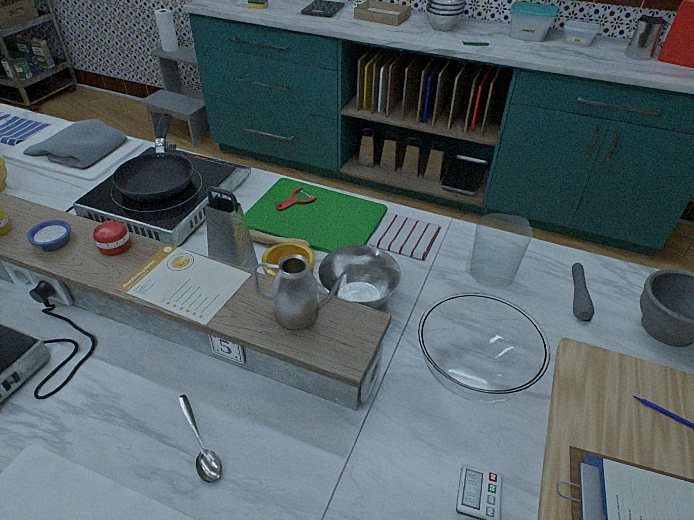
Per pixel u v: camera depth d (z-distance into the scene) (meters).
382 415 0.961
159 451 0.903
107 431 0.929
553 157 2.487
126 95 3.929
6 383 0.953
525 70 2.295
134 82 3.838
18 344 0.988
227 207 1.165
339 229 1.349
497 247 1.324
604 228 2.612
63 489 0.841
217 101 3.066
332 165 3.027
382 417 0.958
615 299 1.194
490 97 2.469
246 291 1.005
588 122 2.328
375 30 2.514
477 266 1.269
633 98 2.200
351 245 1.192
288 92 2.837
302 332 0.931
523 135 2.477
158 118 3.491
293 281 0.871
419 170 3.001
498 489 0.846
